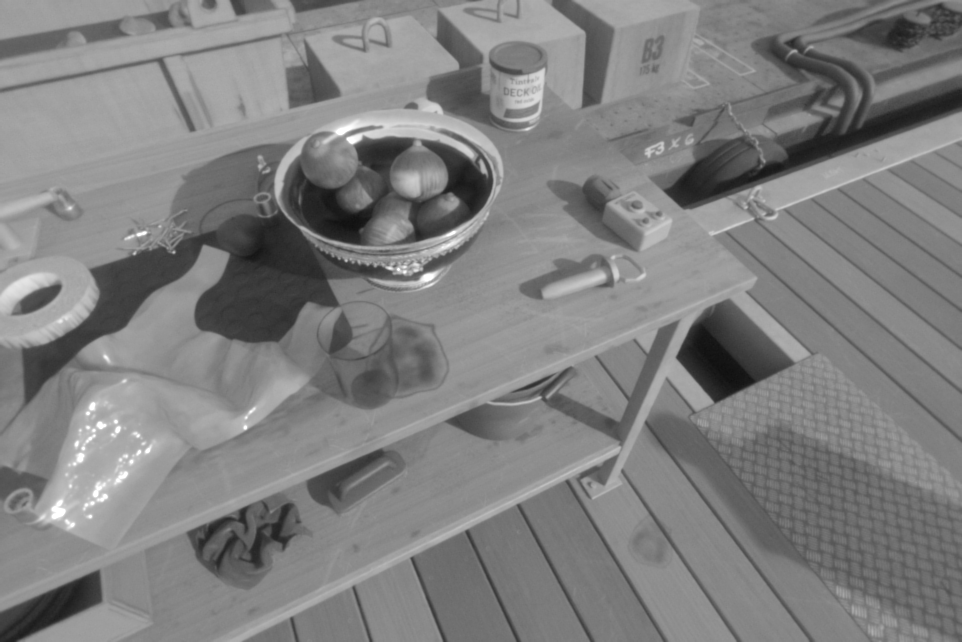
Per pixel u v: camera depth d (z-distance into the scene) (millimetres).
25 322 700
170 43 1485
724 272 808
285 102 1781
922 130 2483
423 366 699
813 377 1648
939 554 1333
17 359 701
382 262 651
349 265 672
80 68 1435
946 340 1745
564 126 1042
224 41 1540
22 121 1498
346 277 795
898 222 2094
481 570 1307
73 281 743
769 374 1805
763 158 2417
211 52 1584
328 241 620
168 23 2093
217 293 767
